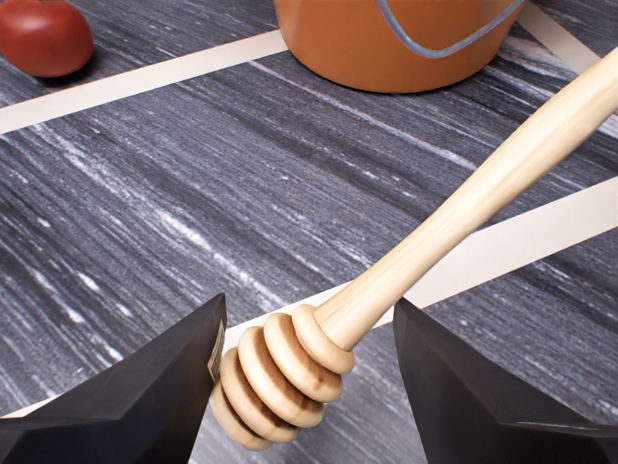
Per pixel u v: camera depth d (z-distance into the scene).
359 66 0.289
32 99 0.323
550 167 0.103
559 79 0.314
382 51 0.273
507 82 0.314
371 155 0.282
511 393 0.077
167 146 0.293
